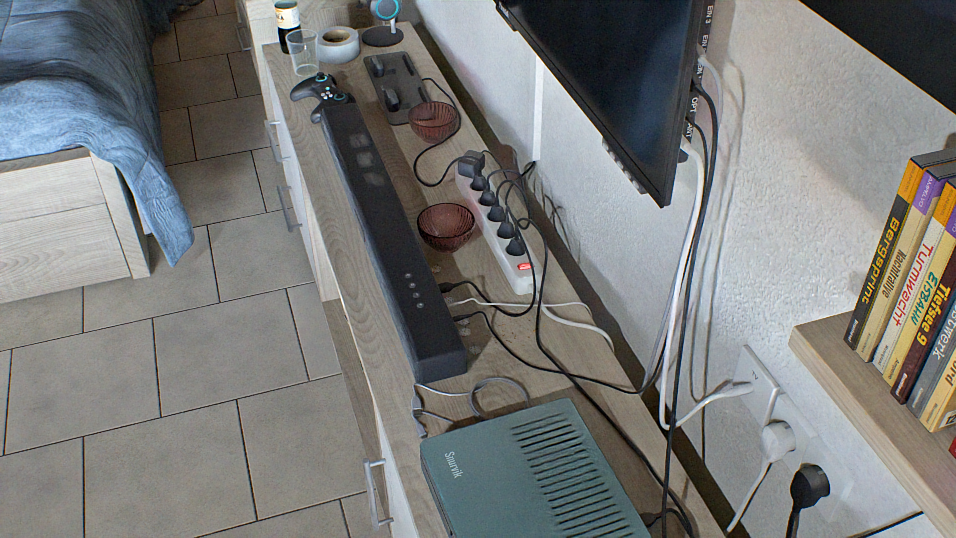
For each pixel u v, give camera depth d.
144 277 2.395
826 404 1.028
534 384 1.438
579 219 1.670
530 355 1.486
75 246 2.264
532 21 1.359
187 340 2.216
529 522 1.176
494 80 1.990
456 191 1.831
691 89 1.002
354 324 1.544
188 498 1.868
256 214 2.600
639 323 1.504
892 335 0.635
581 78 1.225
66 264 2.288
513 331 1.528
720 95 0.956
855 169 0.890
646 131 1.070
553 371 1.454
